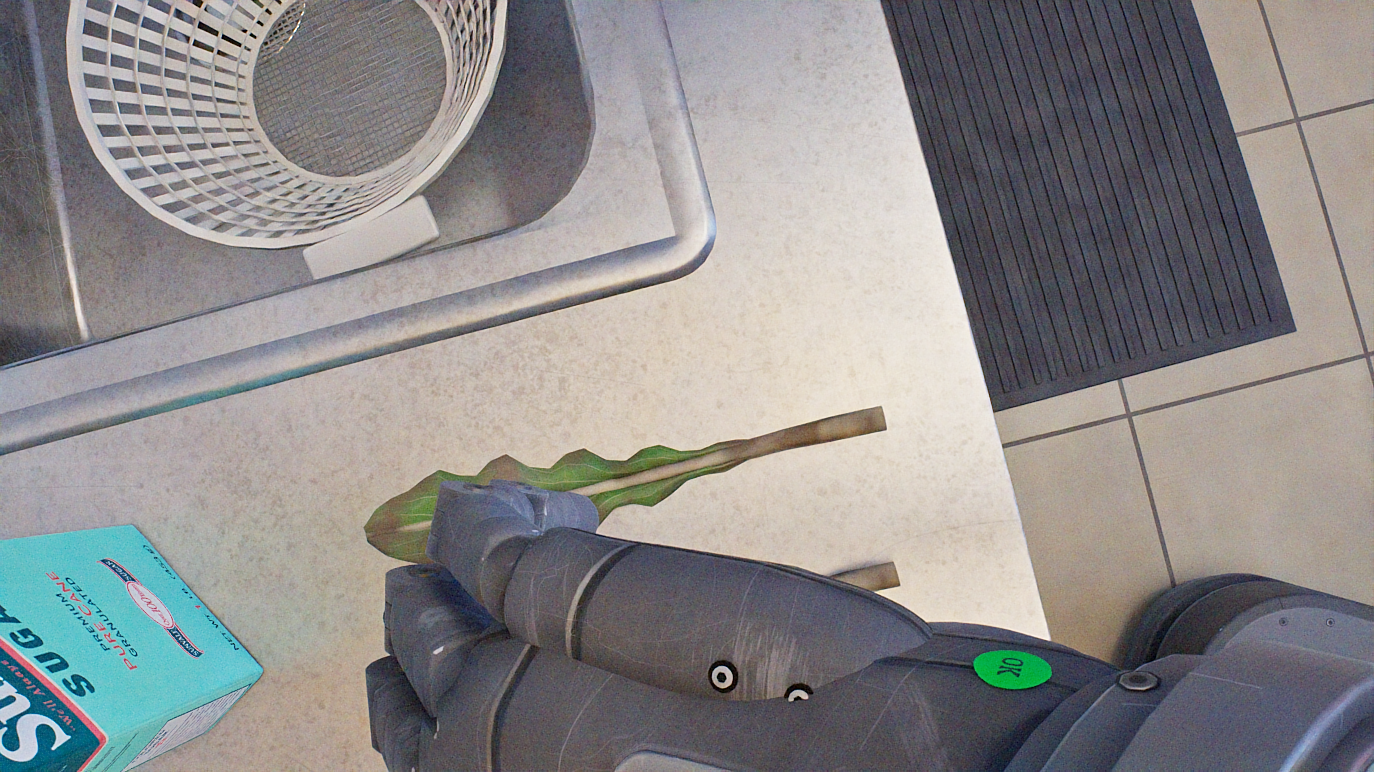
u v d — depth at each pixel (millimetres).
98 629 381
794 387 441
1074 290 1317
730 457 436
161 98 605
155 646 400
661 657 122
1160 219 1311
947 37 1354
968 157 1341
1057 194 1327
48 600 372
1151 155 1319
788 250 445
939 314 438
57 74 670
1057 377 1310
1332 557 1267
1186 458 1293
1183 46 1324
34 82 667
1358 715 83
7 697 321
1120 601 1289
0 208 613
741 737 114
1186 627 1110
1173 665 98
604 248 451
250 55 654
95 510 468
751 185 449
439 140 588
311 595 455
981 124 1340
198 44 660
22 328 607
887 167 444
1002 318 1322
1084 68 1334
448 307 454
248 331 464
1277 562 1274
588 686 126
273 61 655
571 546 134
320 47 650
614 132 454
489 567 139
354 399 459
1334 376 1282
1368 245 1288
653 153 451
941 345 437
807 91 449
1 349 582
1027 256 1326
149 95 600
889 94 446
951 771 102
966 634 118
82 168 663
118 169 558
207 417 465
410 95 645
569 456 445
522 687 129
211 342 465
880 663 112
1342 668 88
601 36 457
